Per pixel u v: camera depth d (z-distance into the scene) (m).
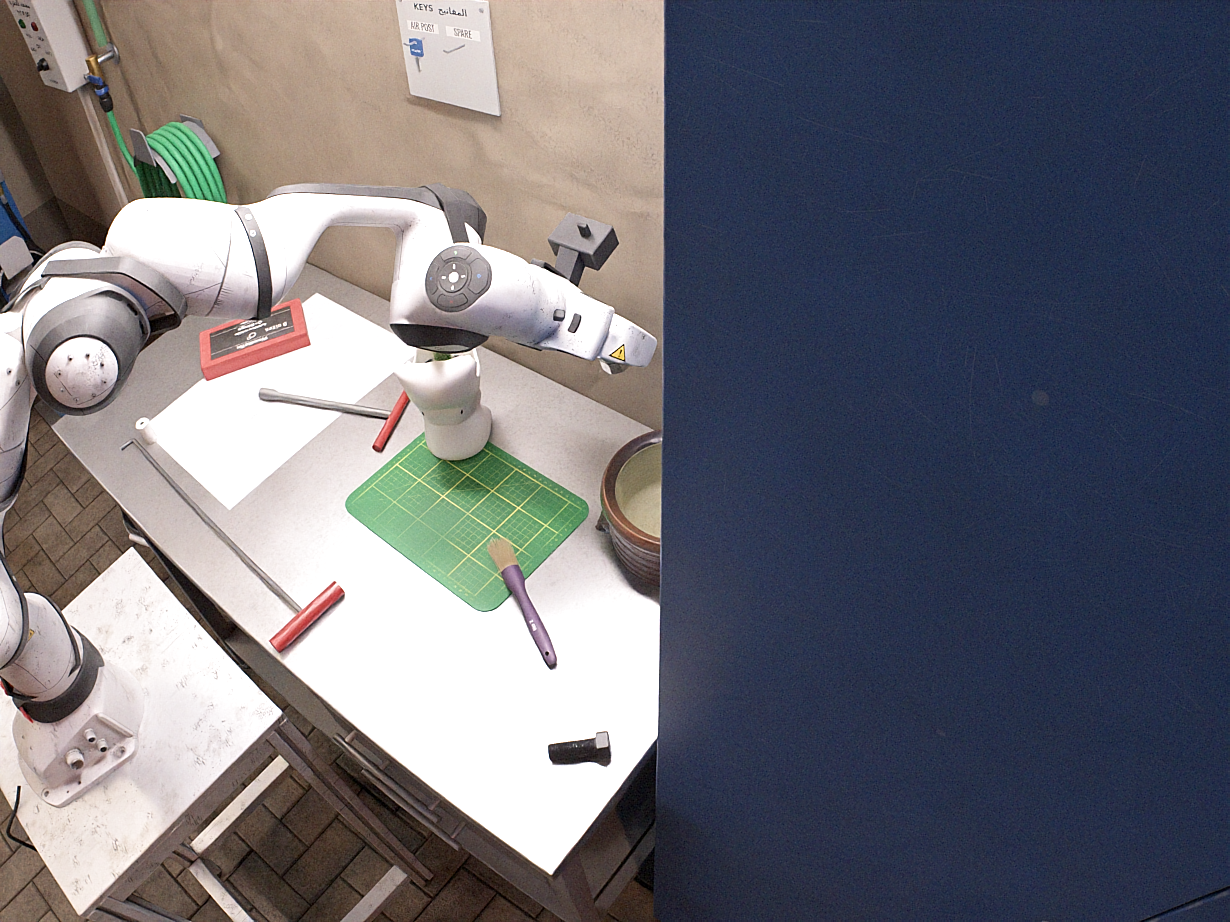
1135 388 0.267
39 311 0.596
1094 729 0.394
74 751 0.854
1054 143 0.231
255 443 1.253
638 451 1.097
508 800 0.886
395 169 1.230
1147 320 0.248
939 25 0.229
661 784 0.871
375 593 1.070
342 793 1.168
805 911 0.911
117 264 0.623
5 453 0.638
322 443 1.249
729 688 0.615
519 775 0.906
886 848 0.649
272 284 0.729
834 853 0.724
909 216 0.284
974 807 0.520
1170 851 0.416
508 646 1.018
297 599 1.063
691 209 0.343
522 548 1.112
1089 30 0.199
